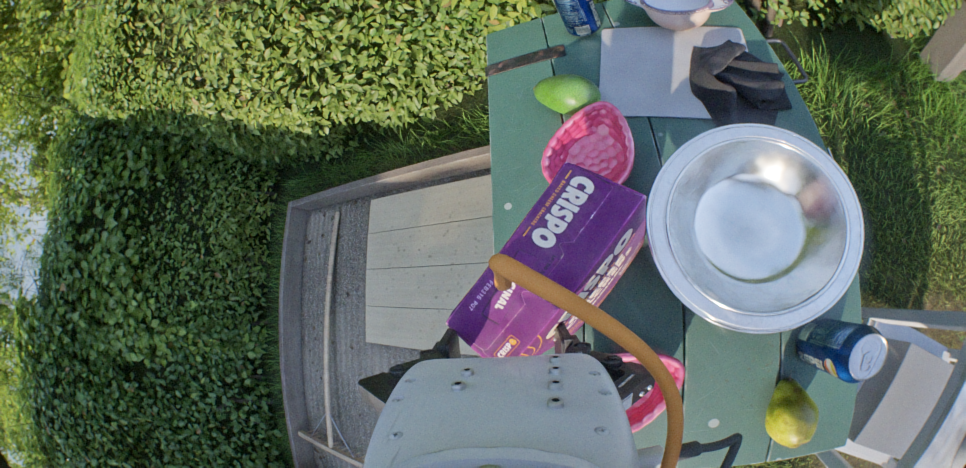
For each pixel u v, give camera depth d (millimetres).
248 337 1459
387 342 1170
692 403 292
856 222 197
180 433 962
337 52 839
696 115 363
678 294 279
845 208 206
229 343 1339
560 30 502
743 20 344
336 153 1681
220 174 1470
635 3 378
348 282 1382
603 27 462
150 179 1151
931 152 394
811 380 226
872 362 130
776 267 273
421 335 1106
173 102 896
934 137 381
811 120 283
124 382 742
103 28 439
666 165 312
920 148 425
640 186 387
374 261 1293
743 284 283
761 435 234
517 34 545
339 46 827
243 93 828
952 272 309
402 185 1322
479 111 1268
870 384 309
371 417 1161
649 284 355
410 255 1210
